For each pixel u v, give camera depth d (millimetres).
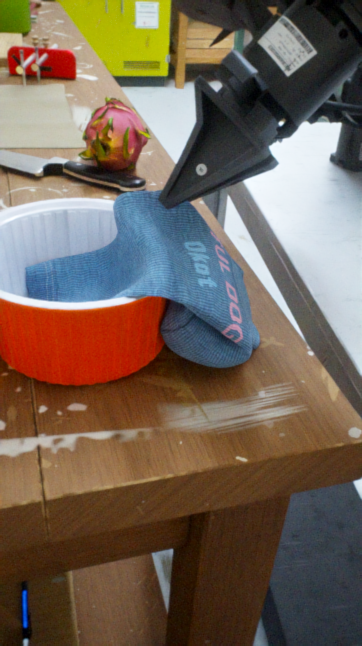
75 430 374
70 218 473
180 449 367
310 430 387
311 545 1042
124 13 4126
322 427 390
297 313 603
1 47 1186
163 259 371
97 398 399
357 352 486
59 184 690
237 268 438
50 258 484
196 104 372
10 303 352
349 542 1051
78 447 363
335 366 516
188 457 362
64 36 1410
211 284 384
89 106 953
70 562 471
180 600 560
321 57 353
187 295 365
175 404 399
